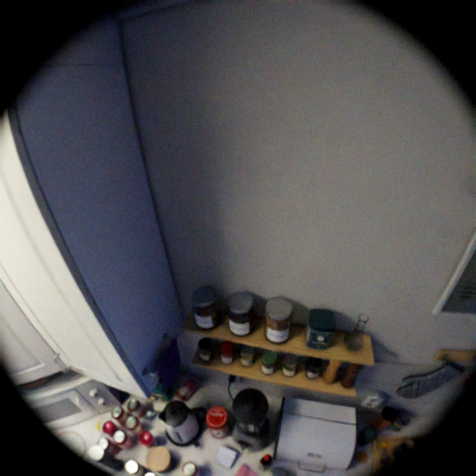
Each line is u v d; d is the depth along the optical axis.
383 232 0.597
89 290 0.513
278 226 0.665
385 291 0.693
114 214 0.568
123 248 0.613
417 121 0.446
